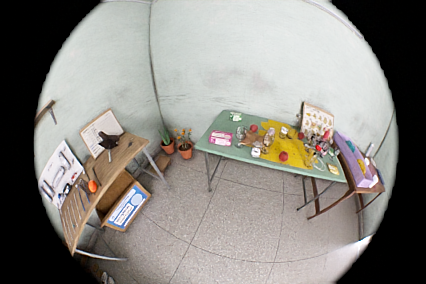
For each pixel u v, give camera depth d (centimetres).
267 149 66.9
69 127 27.7
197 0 35.4
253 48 65.8
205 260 59.2
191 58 89.3
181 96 125.2
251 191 119.6
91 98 46.5
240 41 65.0
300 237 62.1
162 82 119.3
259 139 67.4
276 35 48.5
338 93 48.9
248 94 97.4
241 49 70.2
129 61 71.2
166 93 129.2
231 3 35.3
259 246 67.5
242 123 93.3
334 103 57.8
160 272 39.3
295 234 67.4
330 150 58.5
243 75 86.7
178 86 117.0
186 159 160.9
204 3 38.7
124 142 72.4
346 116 54.0
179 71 103.3
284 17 30.5
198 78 103.2
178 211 100.0
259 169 144.9
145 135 136.5
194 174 140.3
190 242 73.9
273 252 58.4
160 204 103.8
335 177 41.9
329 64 38.5
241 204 107.6
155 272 37.5
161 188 120.7
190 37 72.2
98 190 35.1
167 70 105.8
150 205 100.6
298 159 58.6
